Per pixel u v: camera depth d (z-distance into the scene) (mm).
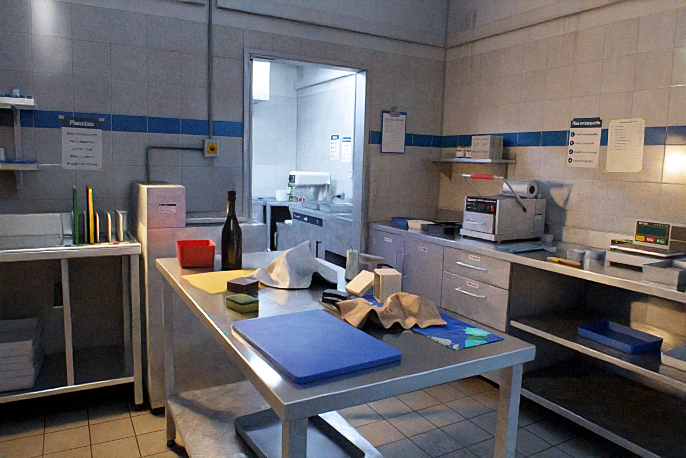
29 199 2720
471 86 3772
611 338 2412
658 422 2271
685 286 1965
